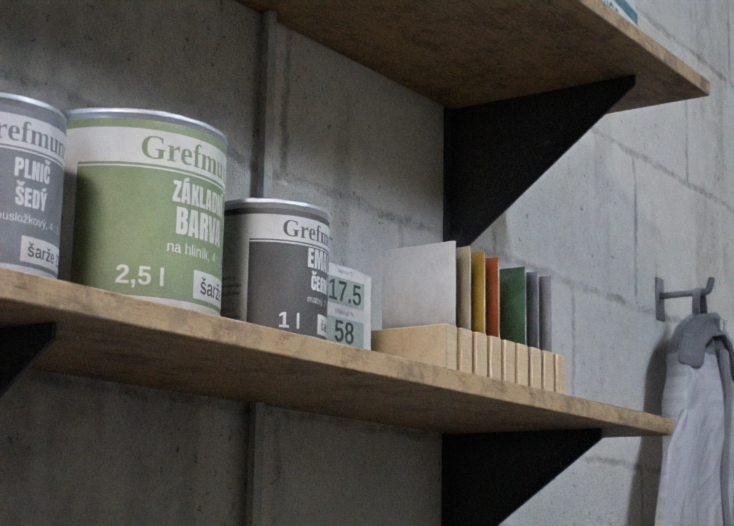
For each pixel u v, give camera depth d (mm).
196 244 1079
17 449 1162
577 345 2031
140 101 1328
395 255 1493
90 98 1274
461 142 1779
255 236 1203
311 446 1490
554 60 1615
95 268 1043
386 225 1653
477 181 1755
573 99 1697
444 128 1782
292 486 1456
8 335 958
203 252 1085
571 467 1976
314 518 1481
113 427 1255
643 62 1616
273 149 1489
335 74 1599
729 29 2712
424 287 1465
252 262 1199
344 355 1142
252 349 1048
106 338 1004
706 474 2138
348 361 1146
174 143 1077
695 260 2442
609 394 2102
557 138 1700
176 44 1379
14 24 1208
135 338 1002
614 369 2126
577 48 1576
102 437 1242
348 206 1593
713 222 2533
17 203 936
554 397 1436
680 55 2485
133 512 1264
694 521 2081
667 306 2319
